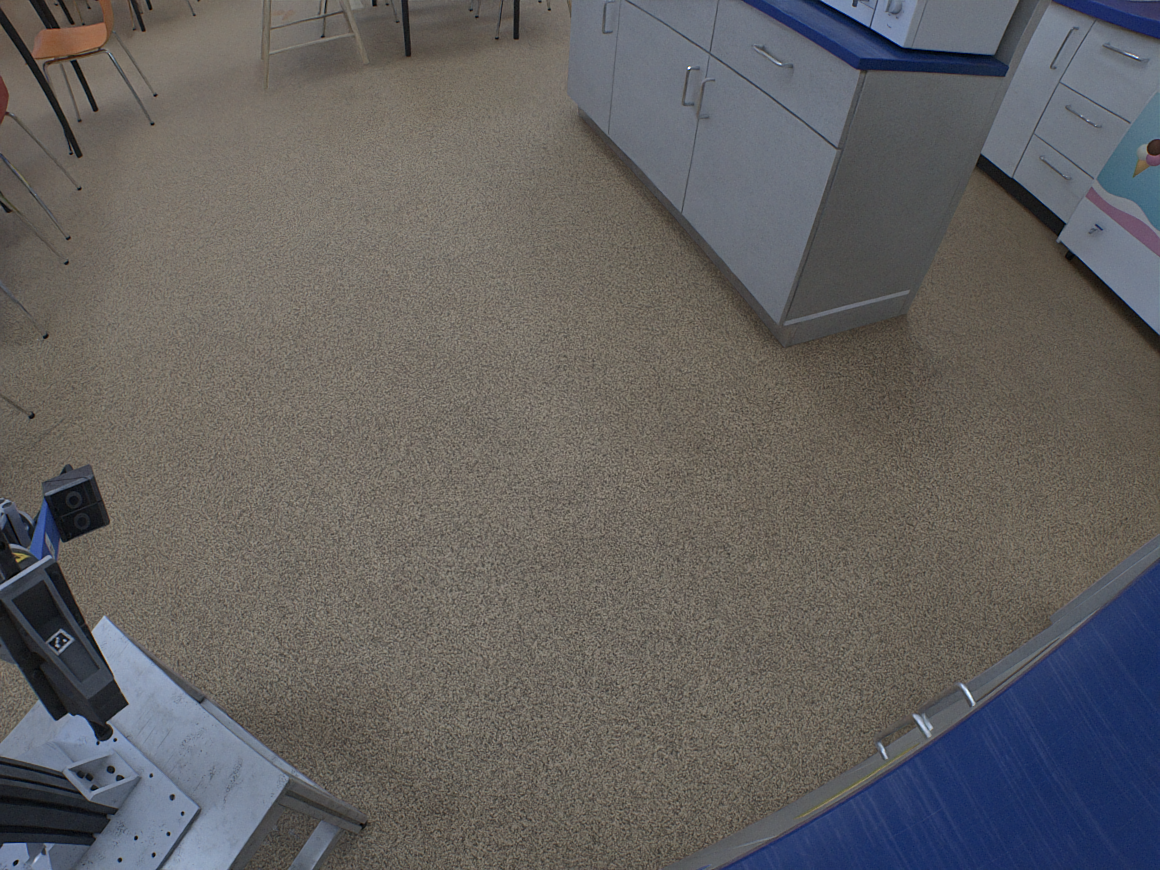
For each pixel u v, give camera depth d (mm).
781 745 1262
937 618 1432
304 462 1605
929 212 1669
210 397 1712
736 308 2002
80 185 2407
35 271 2048
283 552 1460
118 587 1366
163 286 1983
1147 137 1860
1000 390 1881
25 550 326
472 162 2427
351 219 2193
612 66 2170
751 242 1803
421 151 2472
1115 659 428
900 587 1479
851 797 377
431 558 1476
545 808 1177
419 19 3460
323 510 1530
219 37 3454
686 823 1168
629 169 2440
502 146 2506
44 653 253
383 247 2102
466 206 2249
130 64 3274
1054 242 2464
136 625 1318
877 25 1248
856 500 1617
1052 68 2142
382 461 1619
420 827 1139
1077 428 1813
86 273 2033
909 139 1411
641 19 1886
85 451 1583
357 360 1808
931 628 1417
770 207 1670
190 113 2770
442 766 1213
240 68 3090
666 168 2090
